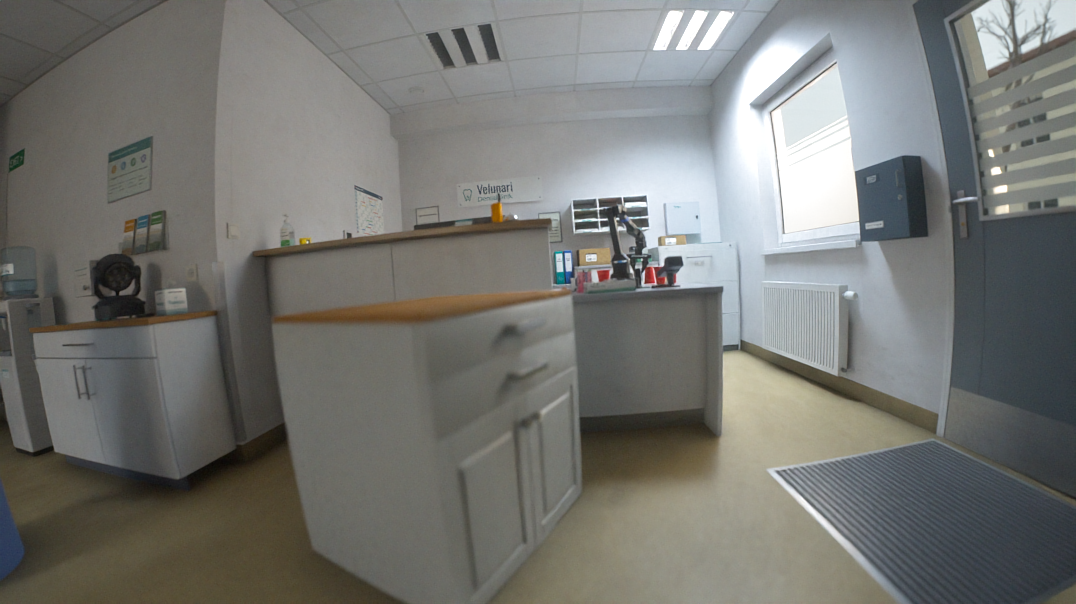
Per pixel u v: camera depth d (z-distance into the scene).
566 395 1.376
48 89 1.887
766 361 3.108
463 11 2.446
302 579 1.010
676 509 1.283
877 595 0.698
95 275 1.495
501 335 1.035
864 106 1.694
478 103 3.971
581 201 3.950
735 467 1.505
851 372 2.037
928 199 1.378
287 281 2.122
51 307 1.845
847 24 1.655
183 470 1.469
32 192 1.950
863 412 1.780
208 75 1.711
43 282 1.974
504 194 4.198
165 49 1.737
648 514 1.280
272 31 2.101
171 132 1.758
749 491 1.310
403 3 2.282
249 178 1.999
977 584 0.590
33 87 1.912
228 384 1.803
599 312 2.036
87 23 1.631
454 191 4.284
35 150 1.928
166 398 1.440
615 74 3.505
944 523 0.839
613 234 2.135
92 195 1.860
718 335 1.805
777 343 2.800
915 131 1.384
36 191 1.942
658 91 3.760
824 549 0.919
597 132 4.073
